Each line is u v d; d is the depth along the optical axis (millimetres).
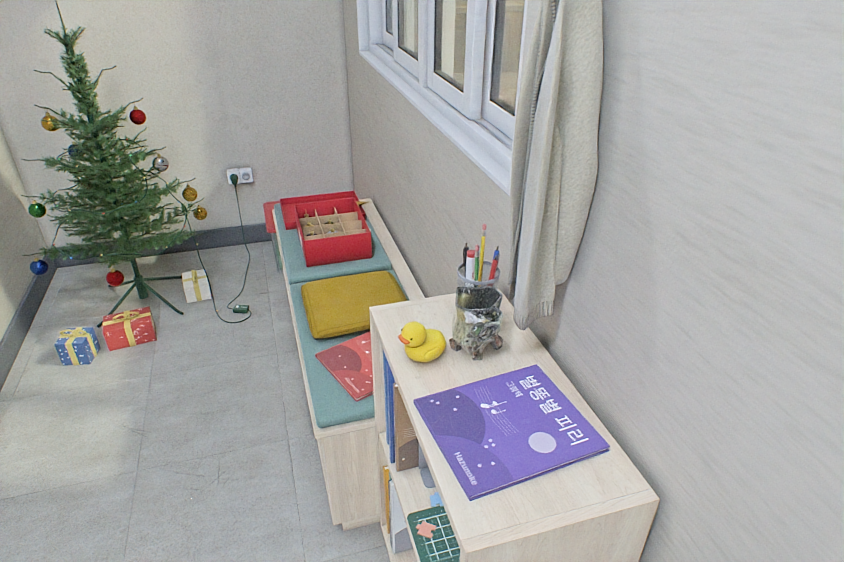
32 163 2513
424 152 1668
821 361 533
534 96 788
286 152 2806
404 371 1003
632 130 747
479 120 1445
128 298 2544
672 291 718
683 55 642
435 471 822
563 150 810
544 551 768
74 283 2646
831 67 483
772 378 590
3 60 2296
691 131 647
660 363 762
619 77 756
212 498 1667
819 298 525
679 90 656
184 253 2889
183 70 2497
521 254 883
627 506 774
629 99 743
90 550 1528
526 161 834
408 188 1909
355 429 1391
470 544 726
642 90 716
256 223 2947
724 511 687
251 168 2797
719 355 657
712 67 605
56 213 2646
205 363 2174
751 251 591
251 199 2875
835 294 510
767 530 627
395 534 1408
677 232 694
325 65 2653
